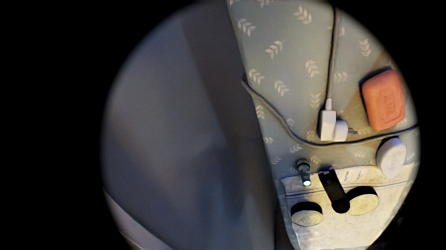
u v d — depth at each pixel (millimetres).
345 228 452
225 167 388
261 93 232
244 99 653
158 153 192
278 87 223
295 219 388
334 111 217
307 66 200
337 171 306
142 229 140
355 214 347
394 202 348
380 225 426
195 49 306
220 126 390
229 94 482
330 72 195
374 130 243
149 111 184
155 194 178
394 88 173
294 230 486
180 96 249
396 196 336
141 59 170
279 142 283
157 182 184
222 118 408
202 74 328
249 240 484
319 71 202
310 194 363
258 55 200
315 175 320
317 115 242
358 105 222
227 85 474
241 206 460
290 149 290
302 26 171
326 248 563
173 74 234
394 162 248
